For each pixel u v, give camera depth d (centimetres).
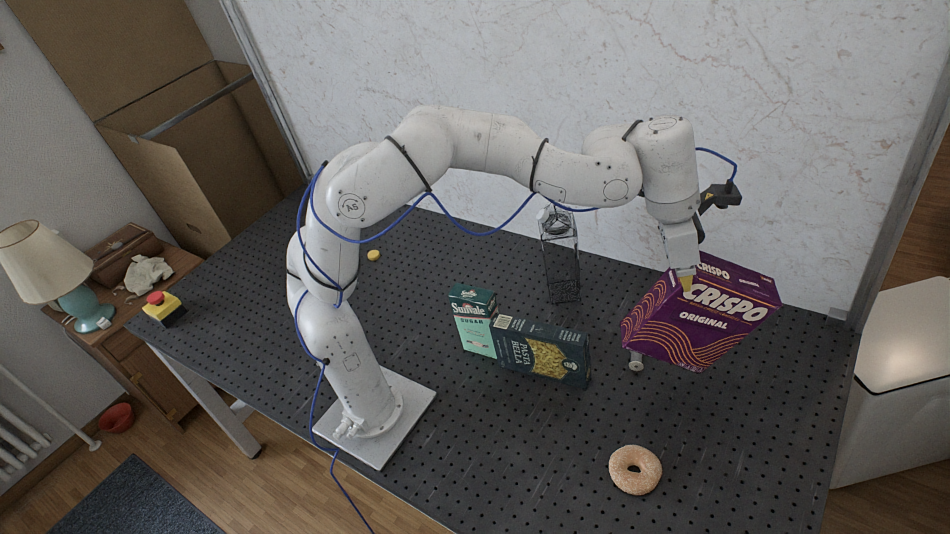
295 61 157.0
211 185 229.4
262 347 137.6
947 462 157.2
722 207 82.1
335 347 94.9
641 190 82.9
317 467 191.6
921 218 224.4
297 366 130.9
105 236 205.5
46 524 195.5
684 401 106.2
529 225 147.0
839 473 150.4
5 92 172.6
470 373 120.1
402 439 110.3
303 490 186.2
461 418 112.4
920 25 77.4
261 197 249.9
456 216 162.0
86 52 183.5
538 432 107.0
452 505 99.7
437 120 73.9
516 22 110.7
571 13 103.2
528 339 108.7
